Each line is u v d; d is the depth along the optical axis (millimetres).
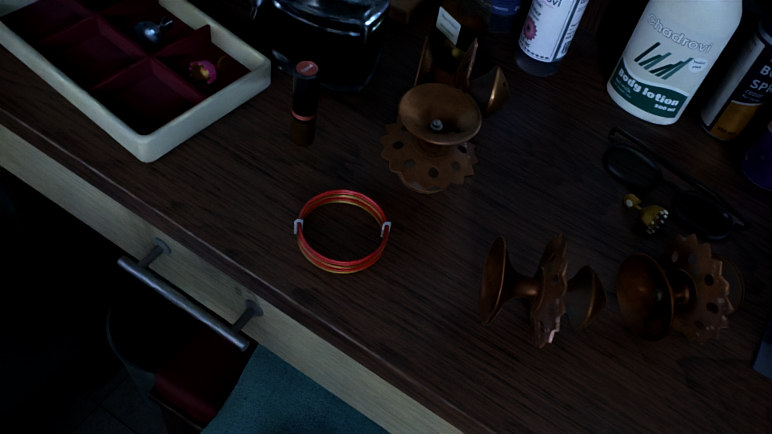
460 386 452
